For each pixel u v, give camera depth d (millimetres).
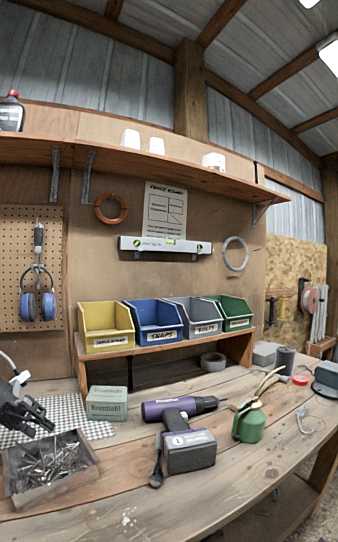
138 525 257
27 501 252
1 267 636
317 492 703
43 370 732
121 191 841
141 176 854
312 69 1011
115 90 966
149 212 901
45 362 736
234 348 993
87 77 886
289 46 904
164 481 358
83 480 324
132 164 738
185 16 845
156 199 912
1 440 400
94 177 787
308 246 1738
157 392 728
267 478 347
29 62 740
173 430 462
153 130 884
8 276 649
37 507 261
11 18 650
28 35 716
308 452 399
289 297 1623
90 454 368
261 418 464
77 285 786
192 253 1008
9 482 261
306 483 768
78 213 771
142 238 861
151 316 917
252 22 823
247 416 473
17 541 195
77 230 774
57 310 734
